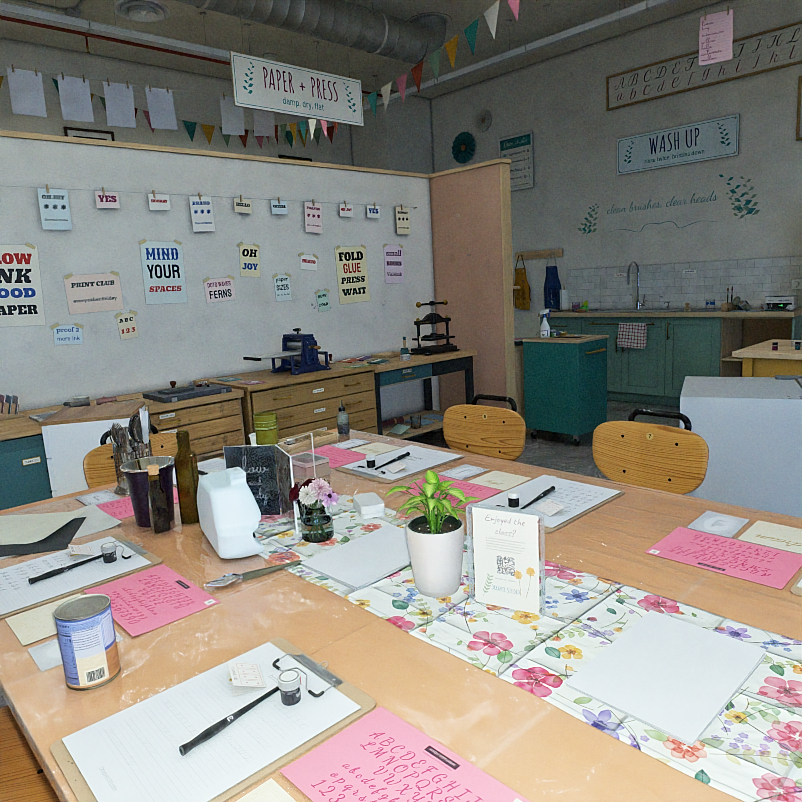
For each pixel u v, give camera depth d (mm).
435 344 5542
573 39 6482
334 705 834
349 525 1479
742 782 672
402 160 8104
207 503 1354
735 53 5684
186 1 4292
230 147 7214
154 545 1427
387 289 5098
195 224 3915
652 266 6564
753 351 3314
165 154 3776
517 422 2335
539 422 5105
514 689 855
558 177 7186
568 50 6797
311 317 4613
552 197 7283
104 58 6205
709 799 655
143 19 4173
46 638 1051
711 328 5719
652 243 6533
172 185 3822
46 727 827
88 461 2177
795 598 1041
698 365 5856
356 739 775
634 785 680
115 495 1805
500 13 5748
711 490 2283
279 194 4338
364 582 1171
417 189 5228
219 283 4089
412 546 1107
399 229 5088
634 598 1072
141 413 1835
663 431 1984
